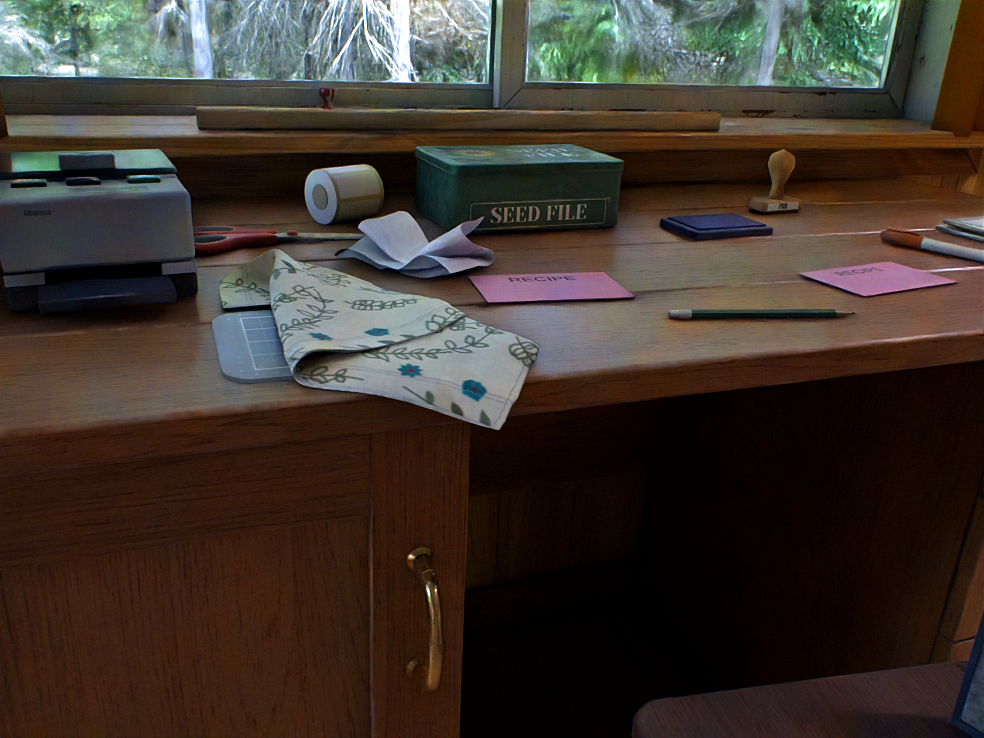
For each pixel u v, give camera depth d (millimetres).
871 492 961
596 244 904
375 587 611
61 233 623
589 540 1491
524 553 1453
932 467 879
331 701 644
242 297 685
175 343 593
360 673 644
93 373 539
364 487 579
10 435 465
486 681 1345
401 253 802
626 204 1109
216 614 584
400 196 1097
